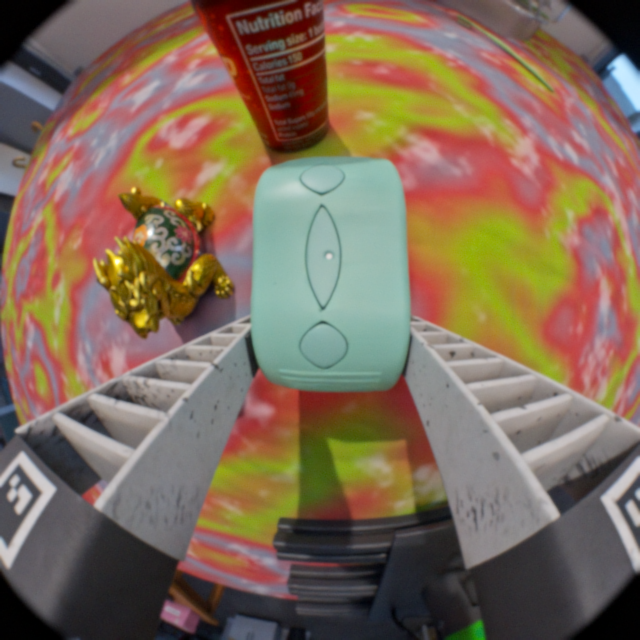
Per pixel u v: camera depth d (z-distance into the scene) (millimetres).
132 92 136
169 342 144
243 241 135
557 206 112
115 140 140
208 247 137
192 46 126
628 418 105
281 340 69
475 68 105
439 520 124
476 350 56
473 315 126
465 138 117
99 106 142
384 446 136
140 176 139
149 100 135
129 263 72
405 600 108
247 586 163
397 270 66
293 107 86
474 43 97
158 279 88
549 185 111
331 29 114
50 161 156
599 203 101
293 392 138
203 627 1752
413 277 128
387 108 121
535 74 85
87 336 153
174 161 136
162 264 97
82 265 150
